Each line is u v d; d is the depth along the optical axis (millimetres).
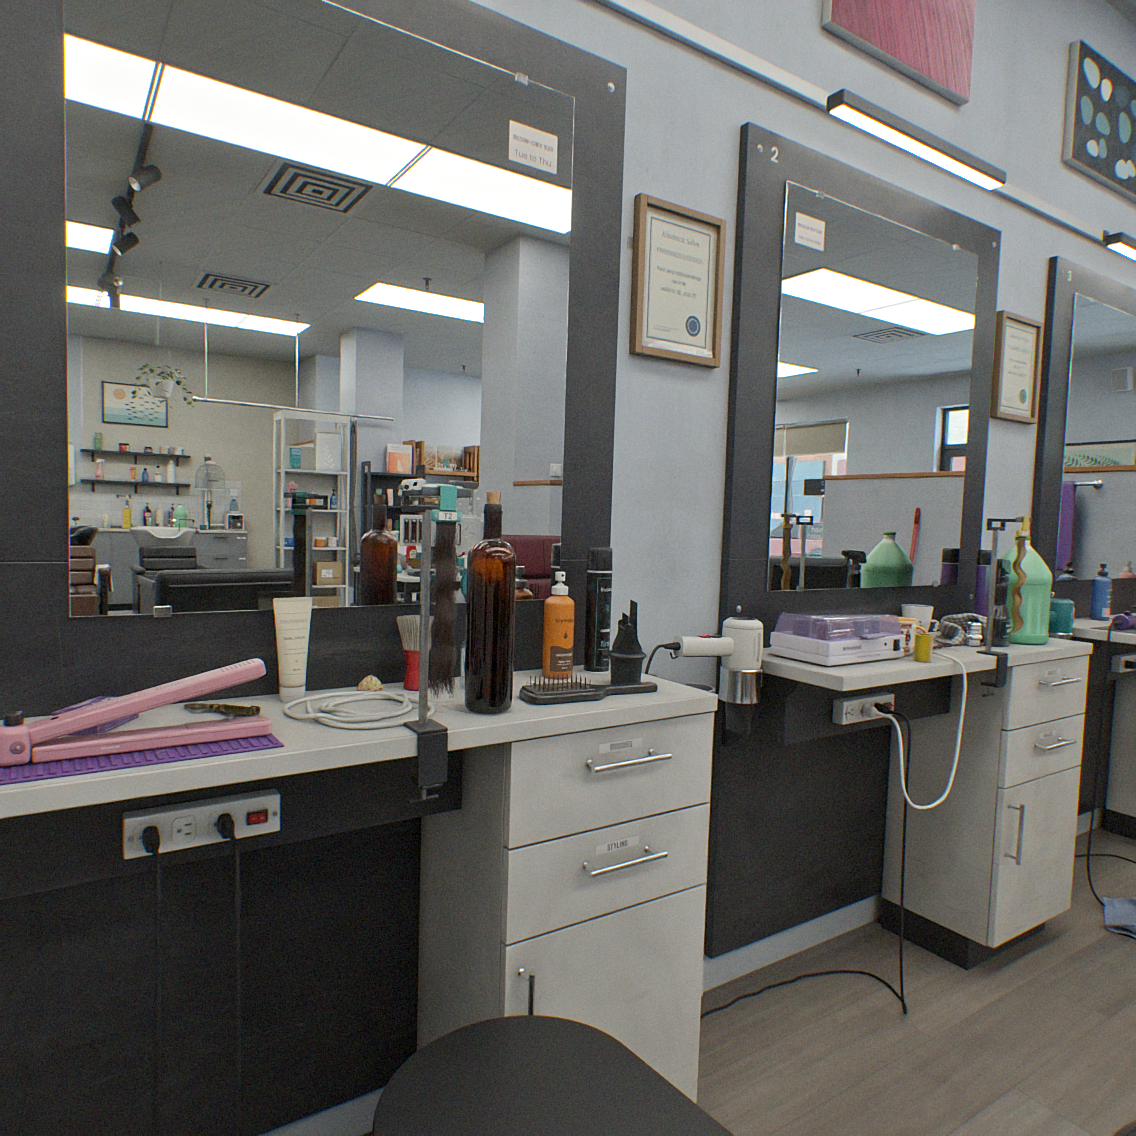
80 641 1135
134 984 1206
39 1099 1147
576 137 1534
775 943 2082
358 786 1202
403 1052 1468
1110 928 2305
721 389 1832
